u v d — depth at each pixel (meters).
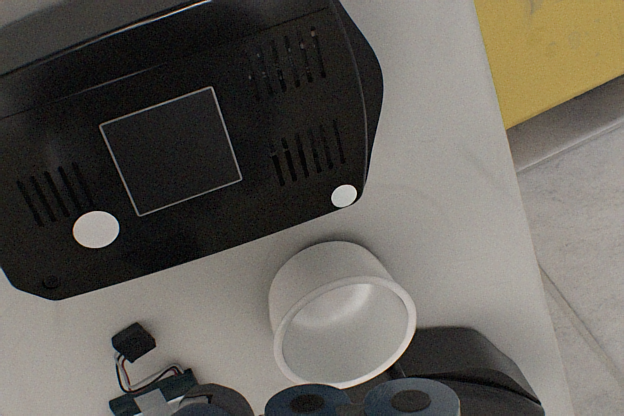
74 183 0.246
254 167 0.261
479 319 0.378
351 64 0.251
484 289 0.368
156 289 0.319
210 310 0.332
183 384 0.345
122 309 0.320
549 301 0.638
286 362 0.319
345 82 0.253
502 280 0.368
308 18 0.238
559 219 0.691
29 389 0.329
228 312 0.335
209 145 0.252
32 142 0.235
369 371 0.333
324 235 0.326
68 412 0.342
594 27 0.666
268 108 0.251
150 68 0.233
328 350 0.341
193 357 0.344
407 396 0.213
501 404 0.362
